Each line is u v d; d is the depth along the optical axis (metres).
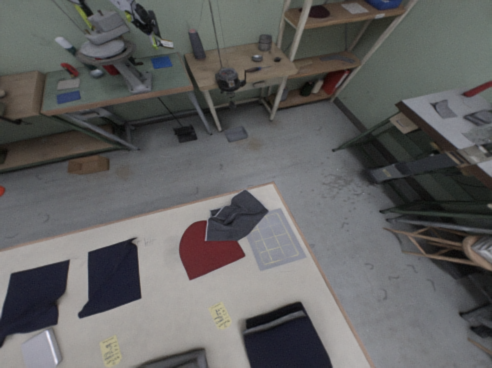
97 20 0.581
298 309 0.361
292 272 0.412
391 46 1.122
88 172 1.433
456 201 1.045
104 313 0.380
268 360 0.303
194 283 0.403
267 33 1.079
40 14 0.732
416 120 0.797
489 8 0.730
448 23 0.854
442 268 1.135
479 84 0.842
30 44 0.826
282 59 1.035
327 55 1.366
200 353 0.337
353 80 1.491
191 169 1.476
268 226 0.456
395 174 1.050
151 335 0.362
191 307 0.383
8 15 0.711
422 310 1.038
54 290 0.398
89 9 0.698
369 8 0.956
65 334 0.364
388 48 1.143
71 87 0.904
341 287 1.092
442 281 1.103
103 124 1.537
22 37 0.792
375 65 1.266
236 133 1.642
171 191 1.389
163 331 0.365
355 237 1.224
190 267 0.410
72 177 1.451
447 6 0.835
